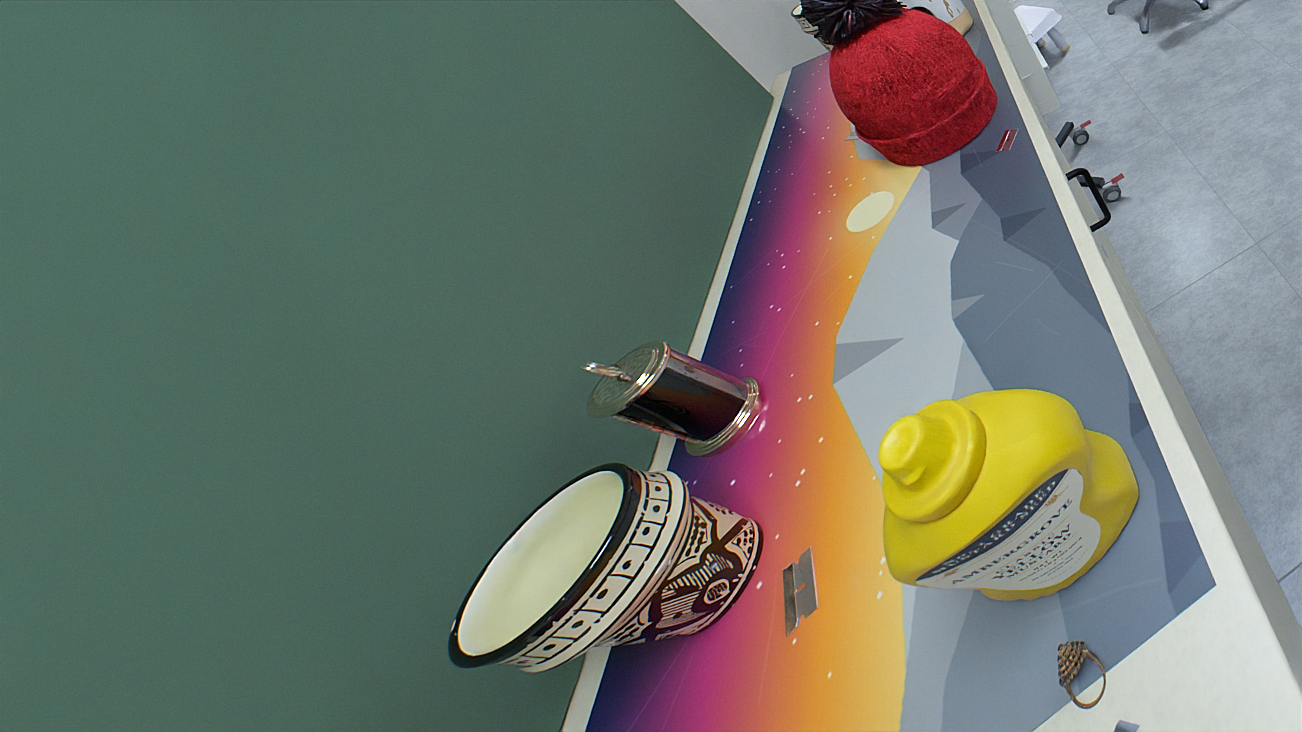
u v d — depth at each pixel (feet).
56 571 0.628
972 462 0.633
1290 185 5.036
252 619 0.728
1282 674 0.792
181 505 0.720
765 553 1.091
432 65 1.299
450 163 1.231
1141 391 1.167
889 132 1.877
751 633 0.990
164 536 0.699
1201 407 3.701
